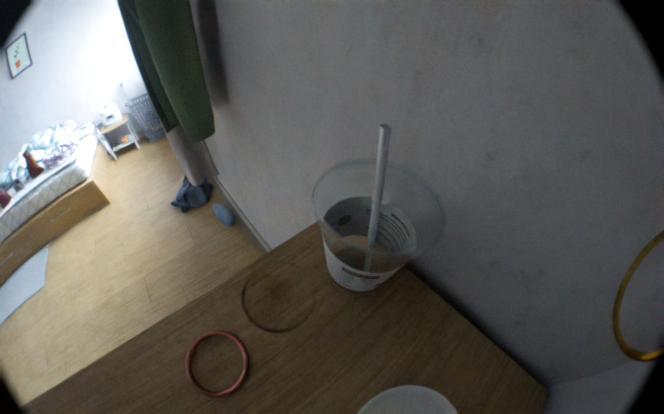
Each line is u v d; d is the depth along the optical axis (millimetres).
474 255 204
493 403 151
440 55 137
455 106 151
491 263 191
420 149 200
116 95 1575
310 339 207
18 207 695
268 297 236
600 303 99
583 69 64
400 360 194
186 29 329
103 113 1417
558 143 101
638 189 58
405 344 205
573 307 124
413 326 219
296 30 231
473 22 103
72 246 1020
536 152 117
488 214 173
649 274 54
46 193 872
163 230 1199
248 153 616
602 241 92
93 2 792
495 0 82
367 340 209
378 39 167
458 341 204
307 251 282
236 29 329
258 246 1175
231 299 230
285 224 667
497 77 114
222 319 213
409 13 132
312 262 271
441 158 187
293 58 265
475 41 111
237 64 397
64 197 990
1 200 570
